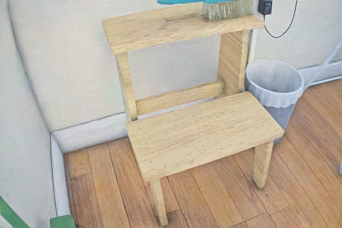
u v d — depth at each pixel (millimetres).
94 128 986
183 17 700
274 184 882
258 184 864
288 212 798
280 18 967
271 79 992
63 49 763
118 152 1009
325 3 982
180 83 1015
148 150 688
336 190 834
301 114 1130
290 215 789
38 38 705
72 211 825
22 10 622
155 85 980
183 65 966
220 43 868
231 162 961
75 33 745
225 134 720
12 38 641
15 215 292
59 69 800
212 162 964
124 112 1004
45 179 712
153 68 930
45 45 729
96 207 839
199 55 961
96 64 840
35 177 623
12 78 611
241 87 842
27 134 655
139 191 885
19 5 606
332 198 813
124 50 587
